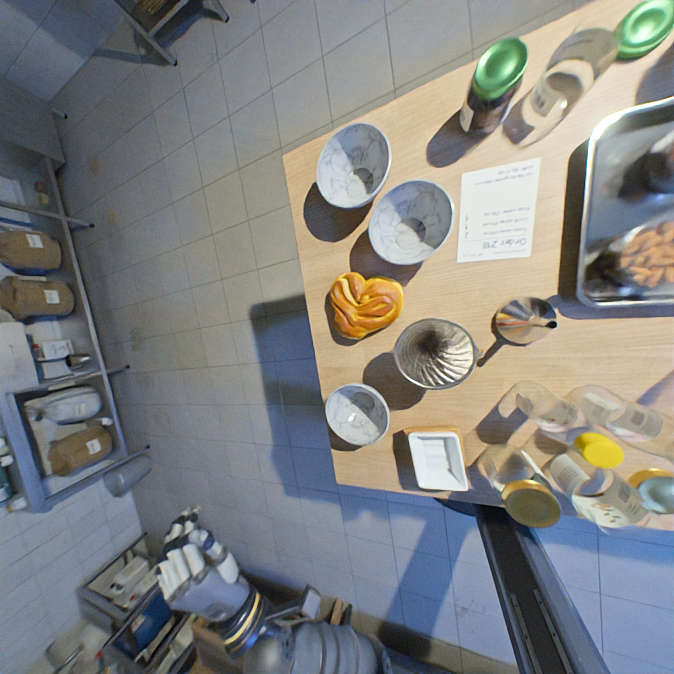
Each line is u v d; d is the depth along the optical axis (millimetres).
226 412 1886
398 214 418
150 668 1540
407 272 442
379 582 1590
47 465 2093
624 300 328
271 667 309
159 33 1568
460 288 414
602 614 1137
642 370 344
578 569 1146
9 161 1893
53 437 2145
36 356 1998
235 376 1789
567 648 486
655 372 339
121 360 2321
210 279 1733
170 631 2216
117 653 1638
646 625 1079
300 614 1927
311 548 1771
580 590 1156
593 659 468
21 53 1758
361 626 1707
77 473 2263
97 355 2067
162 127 1681
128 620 1824
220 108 1485
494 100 325
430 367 407
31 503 1612
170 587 301
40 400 2098
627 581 1080
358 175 444
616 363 353
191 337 1902
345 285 451
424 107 393
